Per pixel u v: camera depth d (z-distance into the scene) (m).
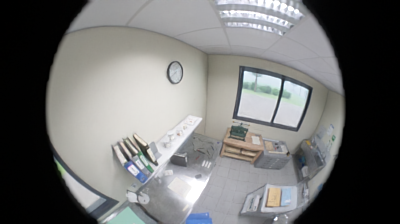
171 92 1.064
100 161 0.302
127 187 0.486
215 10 0.304
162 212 0.430
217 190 1.280
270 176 1.192
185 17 0.407
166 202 0.581
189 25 0.541
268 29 0.330
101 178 0.246
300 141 1.165
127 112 0.580
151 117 0.841
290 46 0.344
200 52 1.533
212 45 1.143
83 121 0.217
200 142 1.665
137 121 0.686
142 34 0.483
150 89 0.767
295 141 1.297
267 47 0.678
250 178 1.378
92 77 0.251
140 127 0.723
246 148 1.707
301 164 0.762
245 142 1.769
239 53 1.403
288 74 1.078
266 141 1.723
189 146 1.565
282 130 1.538
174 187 0.810
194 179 0.948
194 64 1.429
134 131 0.661
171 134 0.947
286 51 0.496
